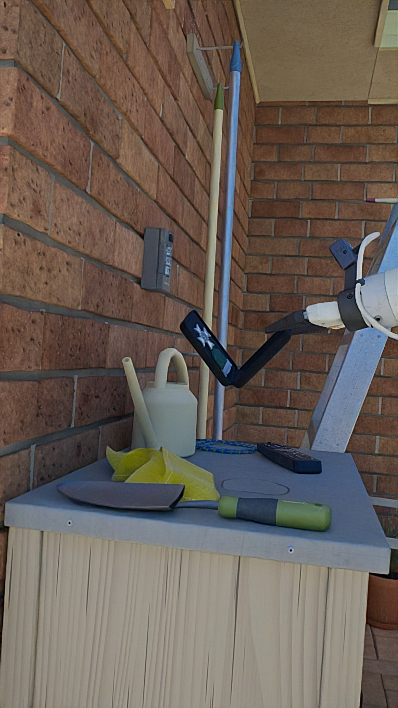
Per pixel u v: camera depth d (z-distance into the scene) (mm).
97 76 885
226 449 1119
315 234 2705
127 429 1127
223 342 1373
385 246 1690
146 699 658
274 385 2725
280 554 615
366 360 1522
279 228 2736
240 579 642
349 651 612
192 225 1582
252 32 2179
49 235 767
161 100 1221
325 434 1523
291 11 2030
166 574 657
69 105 783
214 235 1597
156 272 1151
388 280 815
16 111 654
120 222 1048
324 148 2707
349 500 794
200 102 1583
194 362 1723
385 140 2657
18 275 686
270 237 2752
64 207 791
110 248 973
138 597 662
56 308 810
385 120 2657
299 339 2710
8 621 682
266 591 636
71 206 816
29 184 698
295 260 2719
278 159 2748
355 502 784
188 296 1583
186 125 1446
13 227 681
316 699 624
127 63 1008
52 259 772
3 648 683
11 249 666
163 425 1014
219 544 627
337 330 2678
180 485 713
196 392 1785
